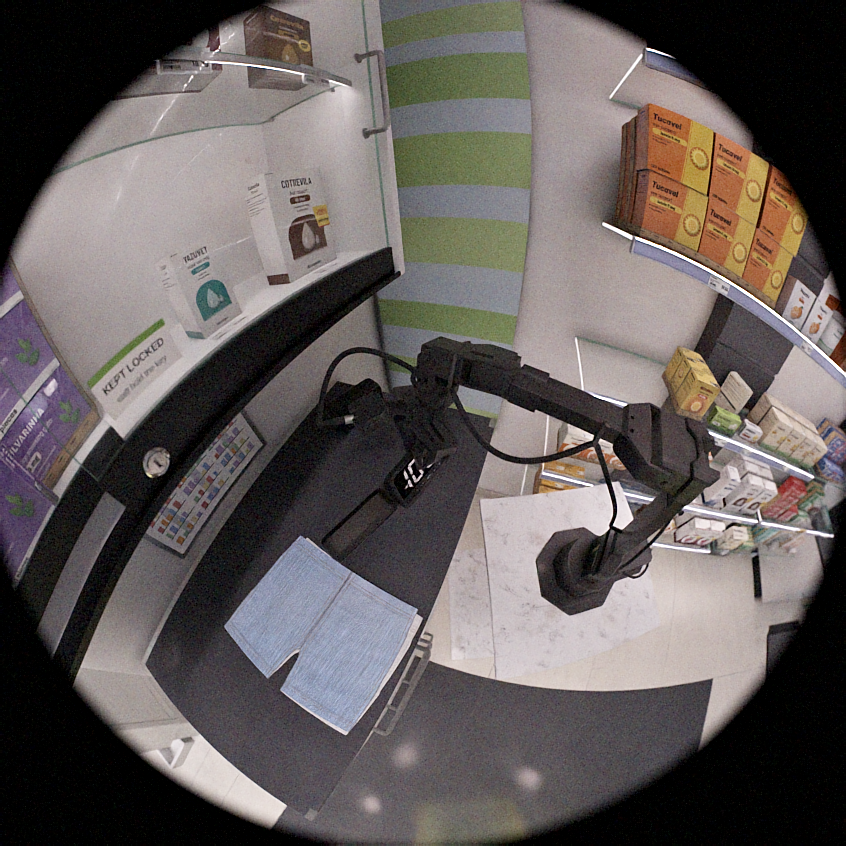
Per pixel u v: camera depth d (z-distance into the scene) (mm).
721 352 355
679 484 174
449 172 437
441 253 598
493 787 306
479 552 1175
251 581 363
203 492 388
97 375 83
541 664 345
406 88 289
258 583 359
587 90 176
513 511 601
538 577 479
